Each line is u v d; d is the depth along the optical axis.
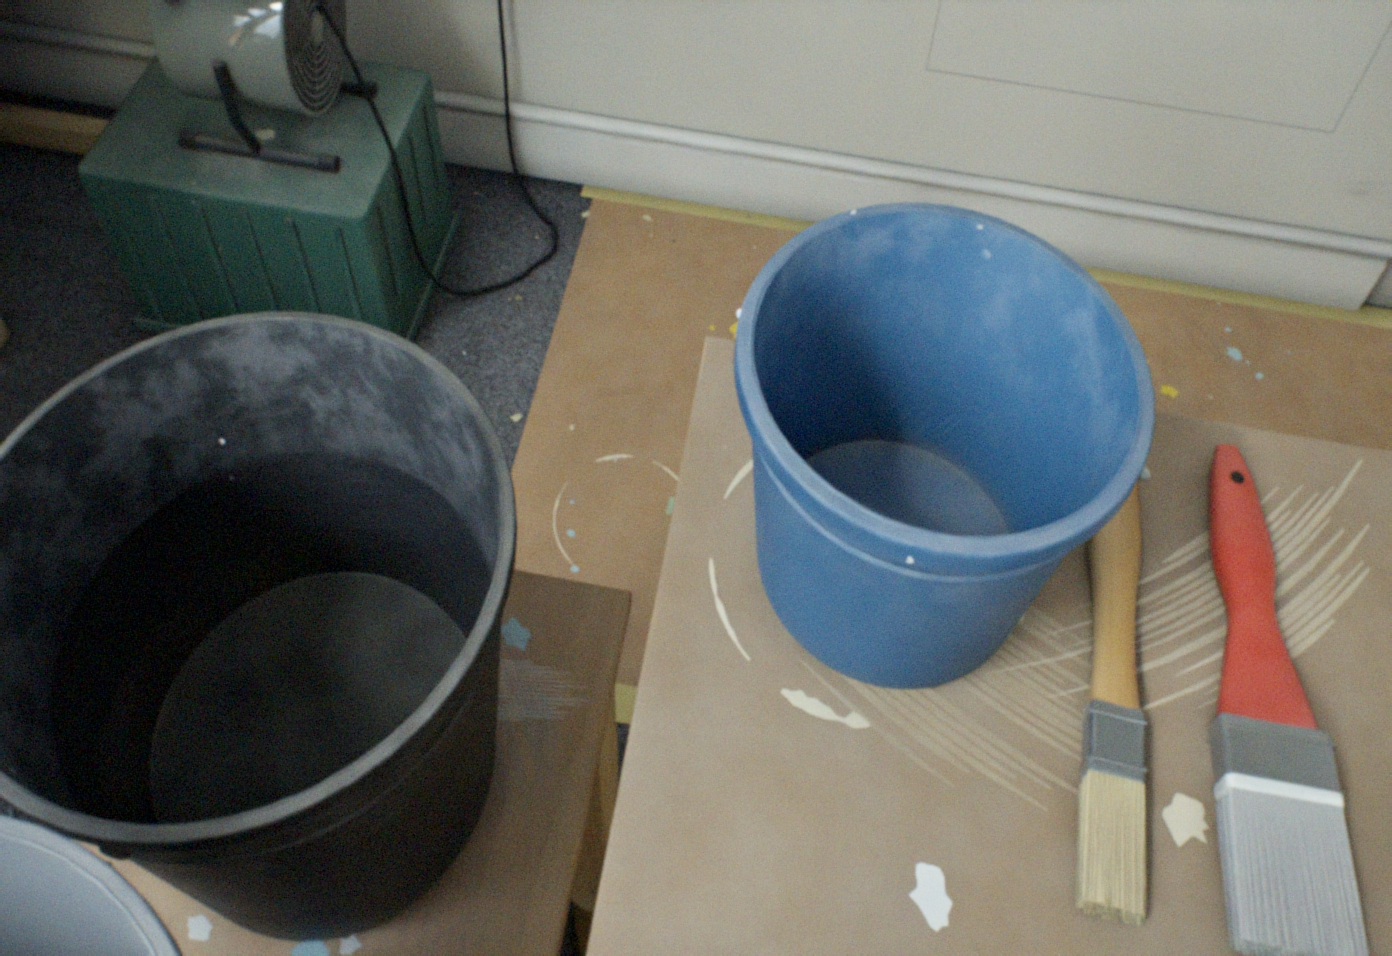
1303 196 1.718
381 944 0.675
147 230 1.518
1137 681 0.515
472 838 0.714
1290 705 0.496
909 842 0.468
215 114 1.539
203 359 0.631
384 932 0.679
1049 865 0.466
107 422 0.615
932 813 0.475
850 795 0.477
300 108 1.411
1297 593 0.547
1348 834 0.480
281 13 1.329
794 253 0.471
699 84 1.743
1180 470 0.585
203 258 1.541
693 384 1.666
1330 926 0.444
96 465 0.620
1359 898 0.465
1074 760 0.492
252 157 1.486
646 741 0.486
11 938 0.466
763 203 1.867
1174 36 1.567
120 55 1.862
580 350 1.691
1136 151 1.707
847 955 0.441
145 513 0.659
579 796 0.733
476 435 0.604
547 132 1.832
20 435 0.574
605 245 1.819
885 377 0.552
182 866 0.520
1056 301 0.486
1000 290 0.504
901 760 0.487
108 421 0.615
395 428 0.668
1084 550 0.554
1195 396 1.710
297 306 1.582
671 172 1.851
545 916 0.690
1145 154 1.709
